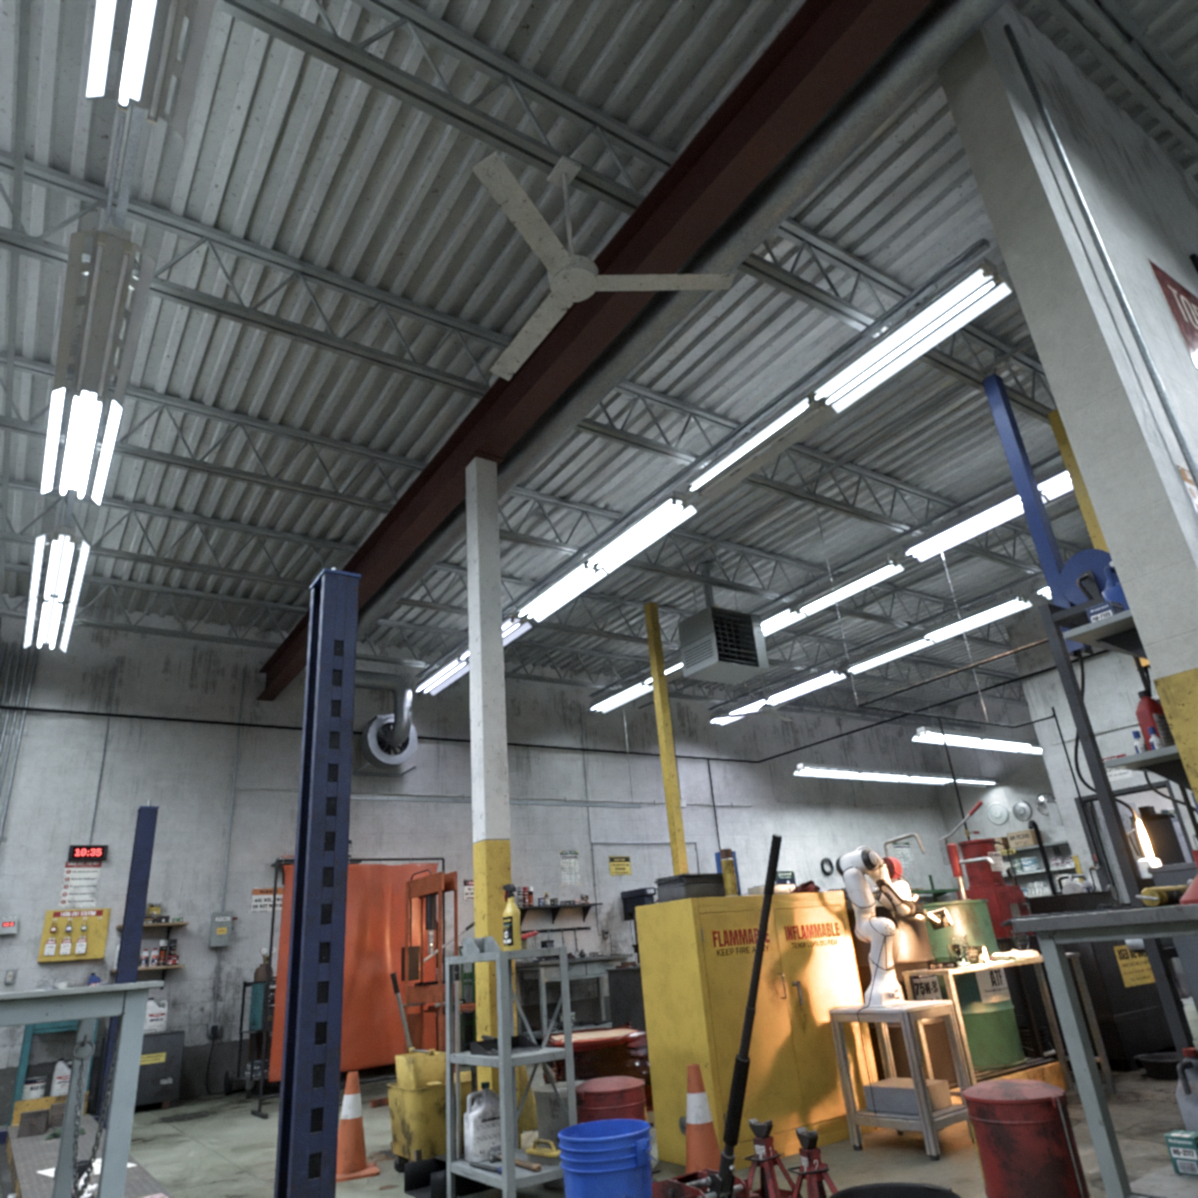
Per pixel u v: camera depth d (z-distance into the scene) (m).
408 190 4.459
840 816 14.040
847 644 11.764
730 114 3.597
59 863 7.842
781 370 6.093
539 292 5.162
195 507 7.208
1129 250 3.292
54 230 4.064
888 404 6.575
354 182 4.347
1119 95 4.277
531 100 4.048
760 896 4.249
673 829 7.685
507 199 3.122
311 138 4.098
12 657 8.203
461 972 9.360
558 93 3.943
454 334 5.444
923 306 4.594
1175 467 2.583
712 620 7.840
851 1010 3.910
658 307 4.281
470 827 10.270
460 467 5.357
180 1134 5.757
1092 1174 3.127
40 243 3.957
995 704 15.079
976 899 5.505
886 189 4.696
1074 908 5.451
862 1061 4.219
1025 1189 2.524
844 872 4.237
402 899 7.427
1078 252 2.875
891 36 3.008
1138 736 2.621
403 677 10.519
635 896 10.733
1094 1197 2.872
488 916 4.176
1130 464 2.545
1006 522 8.592
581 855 10.992
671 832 7.702
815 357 6.014
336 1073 2.437
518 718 11.236
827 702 14.760
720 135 3.678
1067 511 7.534
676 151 4.338
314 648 3.051
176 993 7.973
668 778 7.862
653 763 12.236
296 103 3.968
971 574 9.940
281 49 3.733
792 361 6.010
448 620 9.996
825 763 14.325
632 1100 3.473
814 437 6.967
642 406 6.388
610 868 11.162
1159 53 3.999
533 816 10.811
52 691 8.331
